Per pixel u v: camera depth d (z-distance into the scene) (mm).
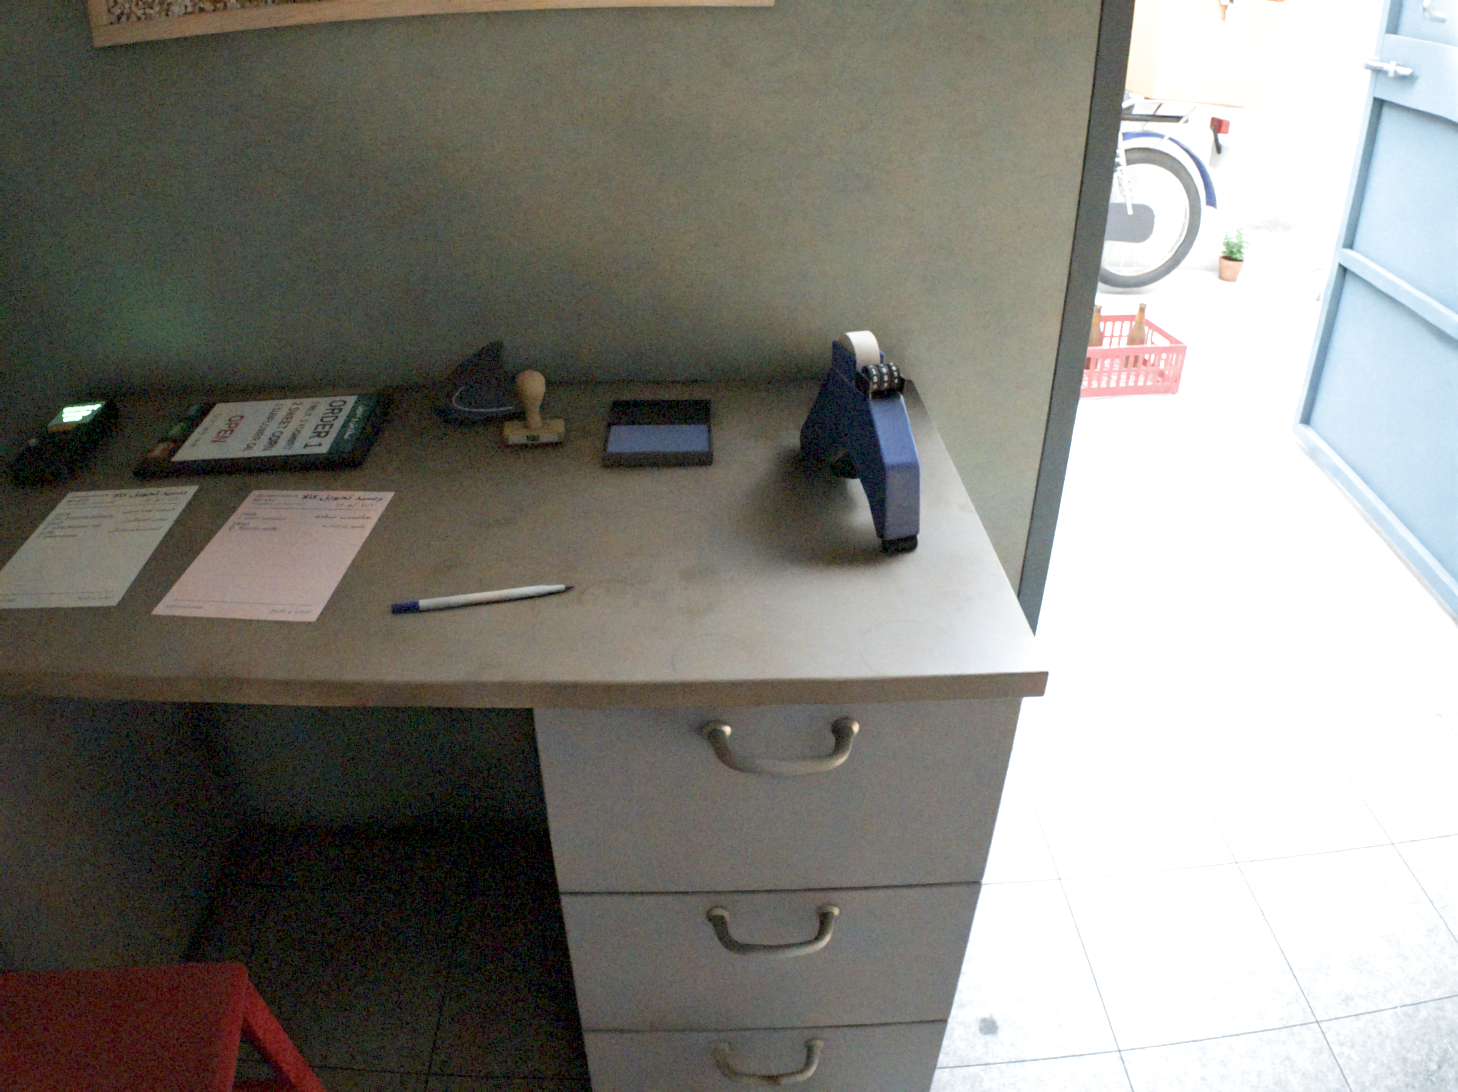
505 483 957
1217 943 1346
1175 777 1648
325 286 1112
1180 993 1277
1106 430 2866
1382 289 2321
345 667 710
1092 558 2262
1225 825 1547
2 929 906
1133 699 1831
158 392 1165
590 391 1151
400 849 1507
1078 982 1303
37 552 835
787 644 743
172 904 1280
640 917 849
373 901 1416
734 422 1079
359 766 1472
